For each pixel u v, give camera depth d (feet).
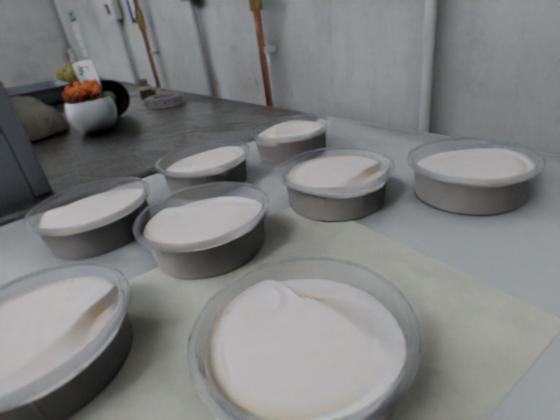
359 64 2.026
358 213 0.968
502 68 1.472
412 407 0.510
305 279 0.678
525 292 0.676
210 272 0.816
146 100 2.776
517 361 0.553
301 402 0.443
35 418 0.522
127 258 0.945
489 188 0.873
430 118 1.808
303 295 0.640
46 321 0.631
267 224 1.011
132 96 3.544
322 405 0.438
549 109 1.398
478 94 1.584
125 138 2.074
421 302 0.683
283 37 2.437
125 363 0.639
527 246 0.793
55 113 2.426
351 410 0.430
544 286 0.683
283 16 2.361
